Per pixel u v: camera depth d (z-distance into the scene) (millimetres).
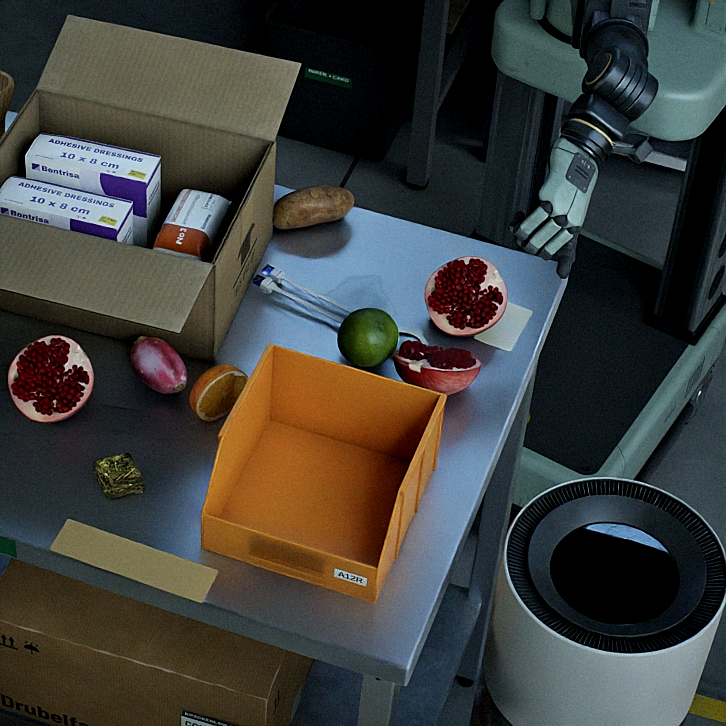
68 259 2152
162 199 2448
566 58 2696
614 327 3239
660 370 3165
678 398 3177
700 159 3010
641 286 3322
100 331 2280
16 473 2111
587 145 2242
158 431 2173
